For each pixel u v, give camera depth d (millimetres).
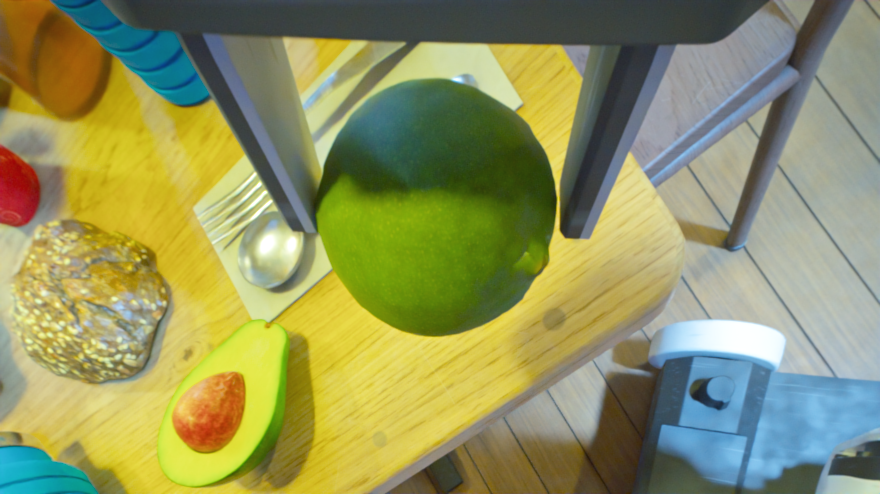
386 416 278
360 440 284
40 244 317
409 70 264
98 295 302
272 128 105
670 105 486
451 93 109
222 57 87
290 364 297
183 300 321
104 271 306
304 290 290
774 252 854
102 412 348
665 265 229
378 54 259
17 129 361
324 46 281
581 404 965
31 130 357
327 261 284
